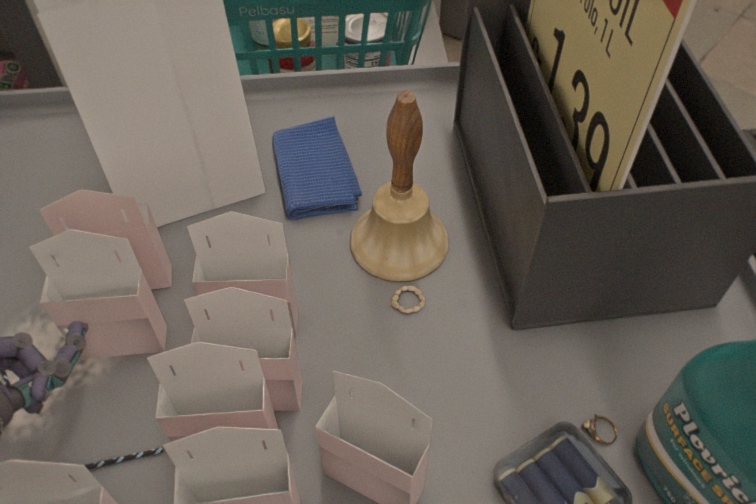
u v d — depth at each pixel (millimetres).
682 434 419
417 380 524
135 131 545
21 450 494
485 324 553
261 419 438
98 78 508
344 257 593
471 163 649
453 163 658
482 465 485
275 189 640
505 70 618
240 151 596
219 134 577
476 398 515
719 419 385
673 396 424
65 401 516
